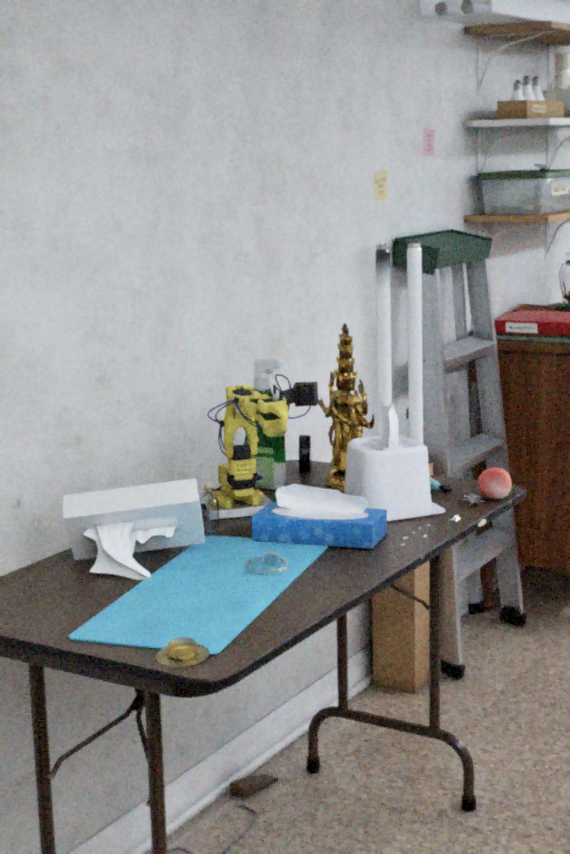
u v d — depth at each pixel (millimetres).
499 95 4246
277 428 2395
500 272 4376
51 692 2615
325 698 3561
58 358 2549
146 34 2694
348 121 3429
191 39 2825
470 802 3026
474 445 3944
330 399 2972
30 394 2490
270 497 2876
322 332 3407
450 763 3268
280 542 2547
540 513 4158
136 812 2879
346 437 2899
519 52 4356
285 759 3312
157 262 2789
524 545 4206
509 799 3083
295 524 2527
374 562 2422
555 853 2846
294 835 2947
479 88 4101
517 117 3990
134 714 2855
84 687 2702
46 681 2599
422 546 2510
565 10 4012
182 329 2886
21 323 2453
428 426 3718
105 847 2786
